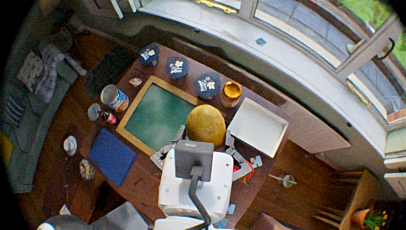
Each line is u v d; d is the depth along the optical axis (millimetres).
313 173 1314
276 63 706
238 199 612
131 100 710
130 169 635
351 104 666
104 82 1509
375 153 672
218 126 296
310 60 721
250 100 679
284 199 1261
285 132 681
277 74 793
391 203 864
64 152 902
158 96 710
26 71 897
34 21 848
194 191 143
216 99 713
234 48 808
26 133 924
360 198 754
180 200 193
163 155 274
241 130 679
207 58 908
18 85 907
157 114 690
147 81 721
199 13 784
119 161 615
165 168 230
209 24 760
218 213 188
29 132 949
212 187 210
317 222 1180
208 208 188
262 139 671
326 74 704
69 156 897
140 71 748
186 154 177
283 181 1191
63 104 1463
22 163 878
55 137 1357
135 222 634
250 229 1086
